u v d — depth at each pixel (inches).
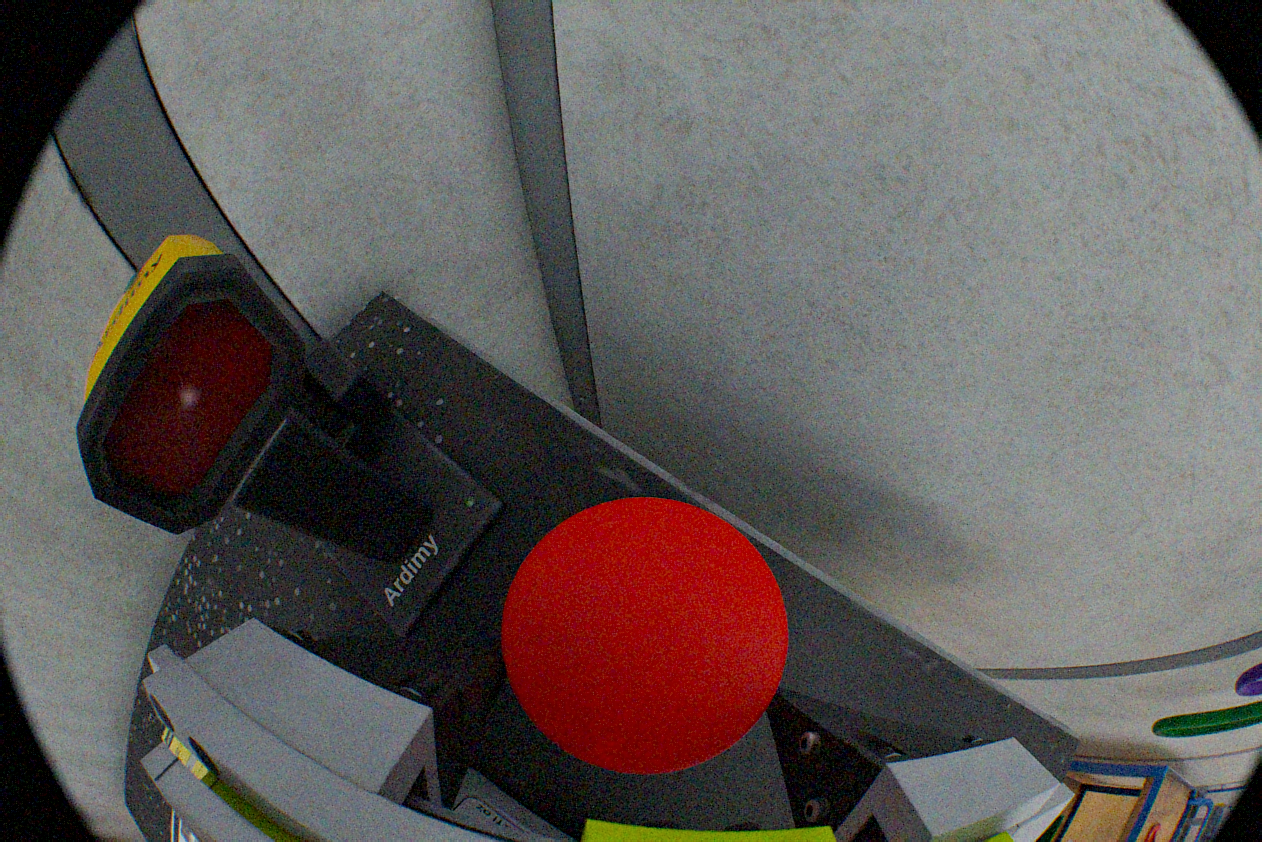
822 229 8.60
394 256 10.50
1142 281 3.67
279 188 5.86
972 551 14.09
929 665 7.09
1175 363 3.81
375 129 7.10
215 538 7.19
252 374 3.13
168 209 3.35
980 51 3.13
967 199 5.70
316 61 4.27
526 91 9.14
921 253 7.40
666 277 13.35
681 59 6.58
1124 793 14.82
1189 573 5.27
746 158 8.14
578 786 6.10
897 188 6.58
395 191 9.03
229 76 2.65
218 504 3.03
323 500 4.64
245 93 3.34
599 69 7.66
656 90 7.61
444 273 12.81
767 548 8.08
